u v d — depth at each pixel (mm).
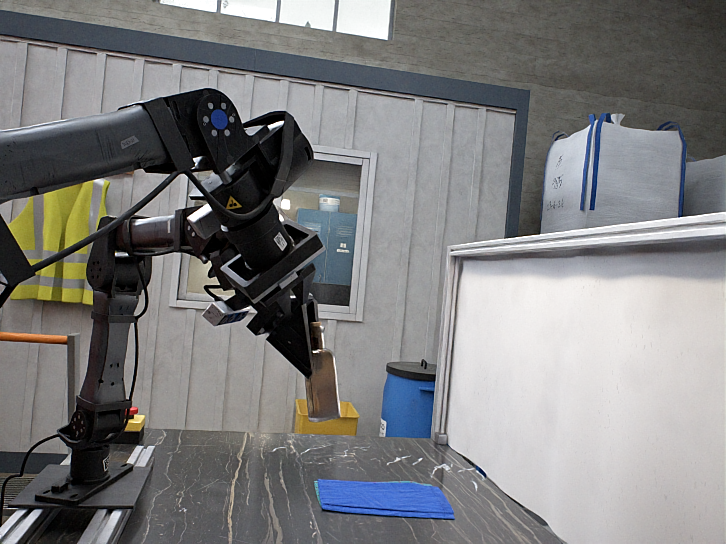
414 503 1133
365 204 3318
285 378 3256
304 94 3268
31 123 3036
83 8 5345
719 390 741
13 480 1787
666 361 837
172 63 3139
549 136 6097
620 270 961
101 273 929
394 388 2832
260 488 1161
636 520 865
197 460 1295
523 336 1254
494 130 3452
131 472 1061
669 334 836
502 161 3461
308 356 752
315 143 3267
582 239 1016
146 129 481
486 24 5980
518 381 1256
